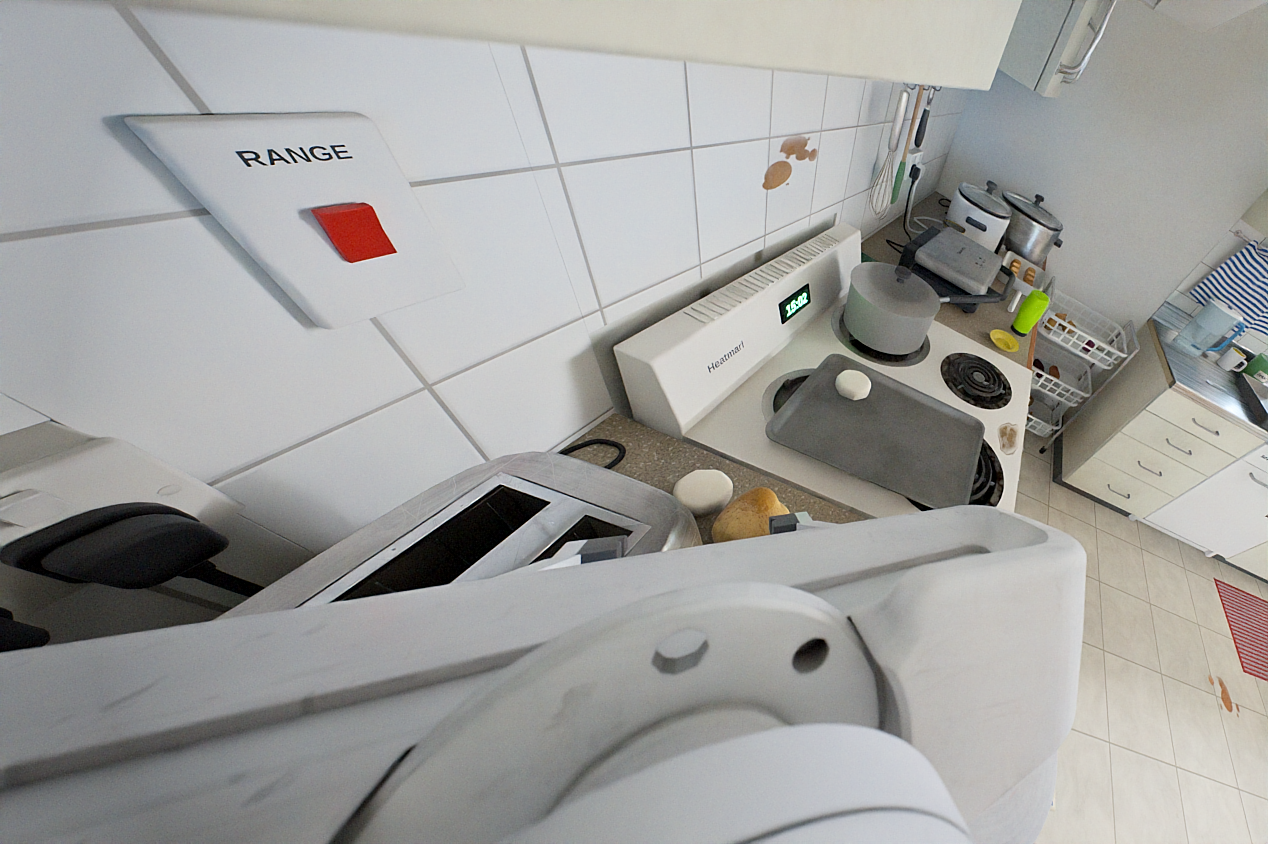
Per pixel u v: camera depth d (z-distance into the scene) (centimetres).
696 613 5.4
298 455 25.7
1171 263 174.7
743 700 5.8
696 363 50.5
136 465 18.8
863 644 7.0
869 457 61.4
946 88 119.5
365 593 21.7
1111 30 130.4
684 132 41.5
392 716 5.1
